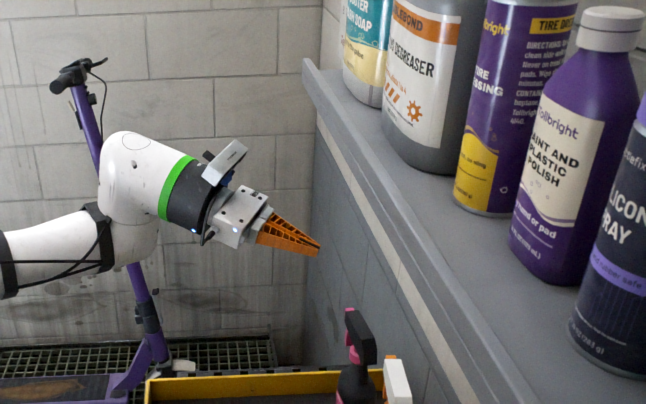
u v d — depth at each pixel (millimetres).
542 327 407
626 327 353
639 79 526
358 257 1509
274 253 2227
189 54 1866
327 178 1838
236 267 2253
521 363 378
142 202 886
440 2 547
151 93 1923
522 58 469
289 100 1944
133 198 890
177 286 2289
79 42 1841
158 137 1996
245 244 2205
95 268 948
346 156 691
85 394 1887
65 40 1837
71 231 922
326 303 1936
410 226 490
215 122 1975
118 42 1844
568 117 403
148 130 1984
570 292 439
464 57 553
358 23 792
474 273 464
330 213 1817
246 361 2357
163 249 2208
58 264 910
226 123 1978
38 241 901
